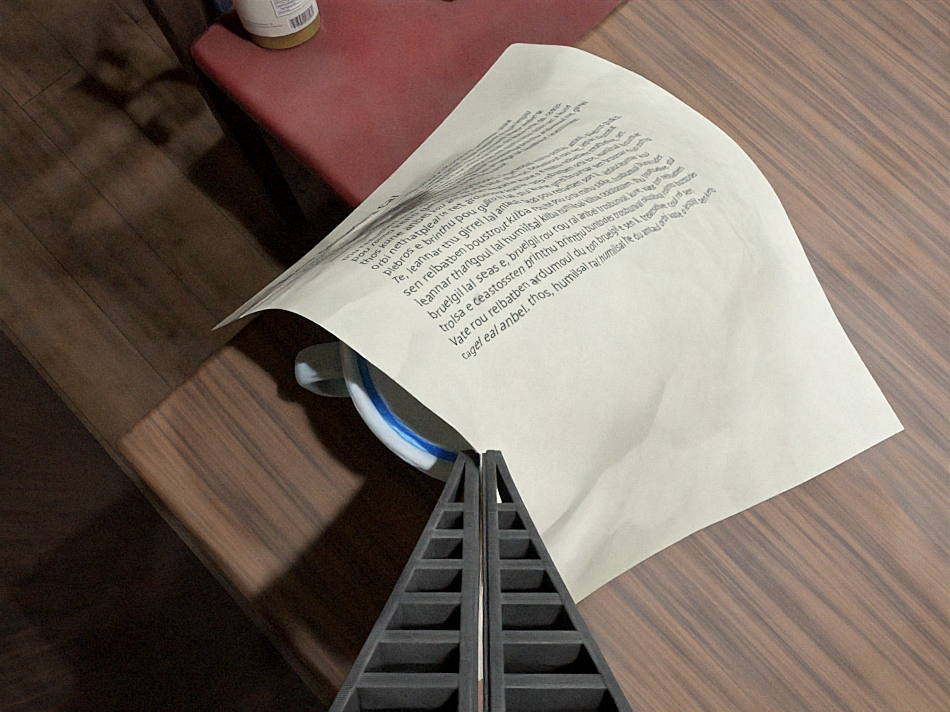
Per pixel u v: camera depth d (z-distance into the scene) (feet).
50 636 1.888
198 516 0.920
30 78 3.779
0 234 3.571
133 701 1.968
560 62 1.091
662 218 0.812
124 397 3.404
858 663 0.907
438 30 2.135
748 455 0.936
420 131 2.054
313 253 0.939
